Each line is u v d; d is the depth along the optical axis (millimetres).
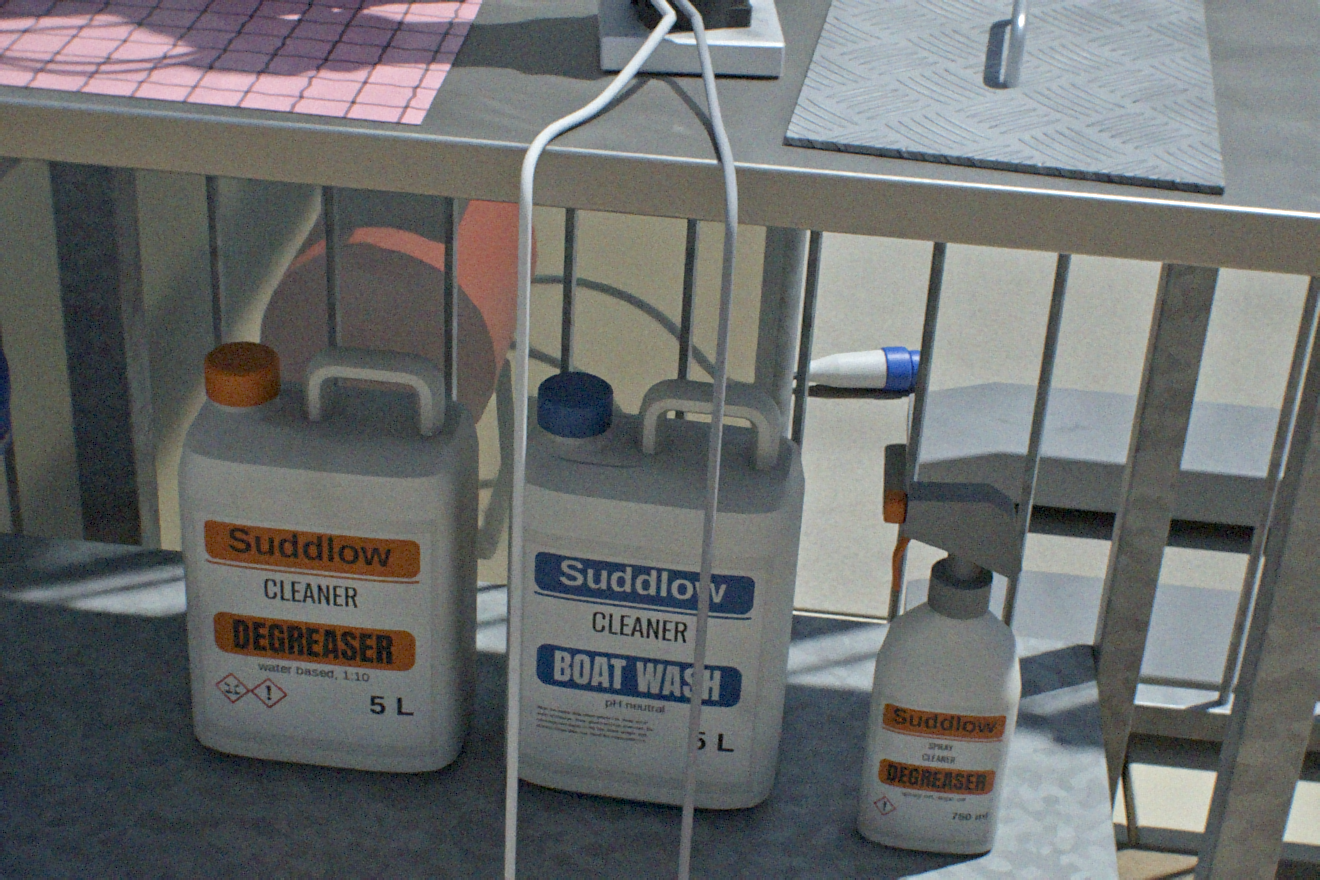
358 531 1427
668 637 1441
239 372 1426
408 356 1432
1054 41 1152
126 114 1020
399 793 1519
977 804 1465
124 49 1082
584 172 1009
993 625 1418
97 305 1718
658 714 1473
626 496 1403
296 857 1456
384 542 1430
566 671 1467
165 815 1486
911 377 2518
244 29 1115
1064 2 1208
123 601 1702
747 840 1494
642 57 1056
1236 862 1181
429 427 1441
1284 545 1084
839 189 1000
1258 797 1158
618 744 1490
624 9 1120
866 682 1659
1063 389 2377
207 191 1685
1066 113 1062
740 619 1429
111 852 1451
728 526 1398
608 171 1008
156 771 1526
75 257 1700
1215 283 1529
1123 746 1728
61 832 1466
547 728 1494
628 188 1011
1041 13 1190
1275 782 1153
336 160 1019
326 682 1490
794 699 1636
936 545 1387
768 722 1482
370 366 1425
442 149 1011
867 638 1710
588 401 1416
